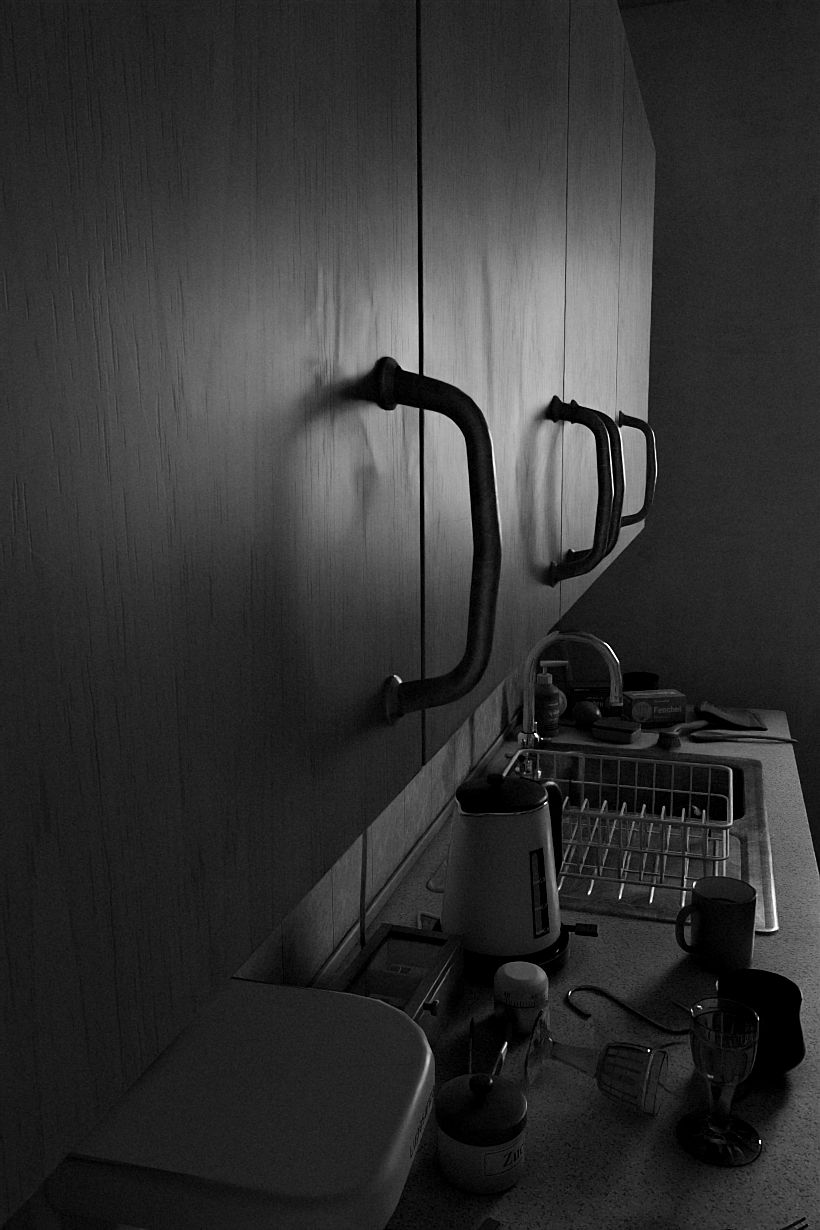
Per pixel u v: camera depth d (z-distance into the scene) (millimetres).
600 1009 1176
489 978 1230
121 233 219
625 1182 903
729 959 1246
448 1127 890
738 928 1239
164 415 239
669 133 2449
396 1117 537
